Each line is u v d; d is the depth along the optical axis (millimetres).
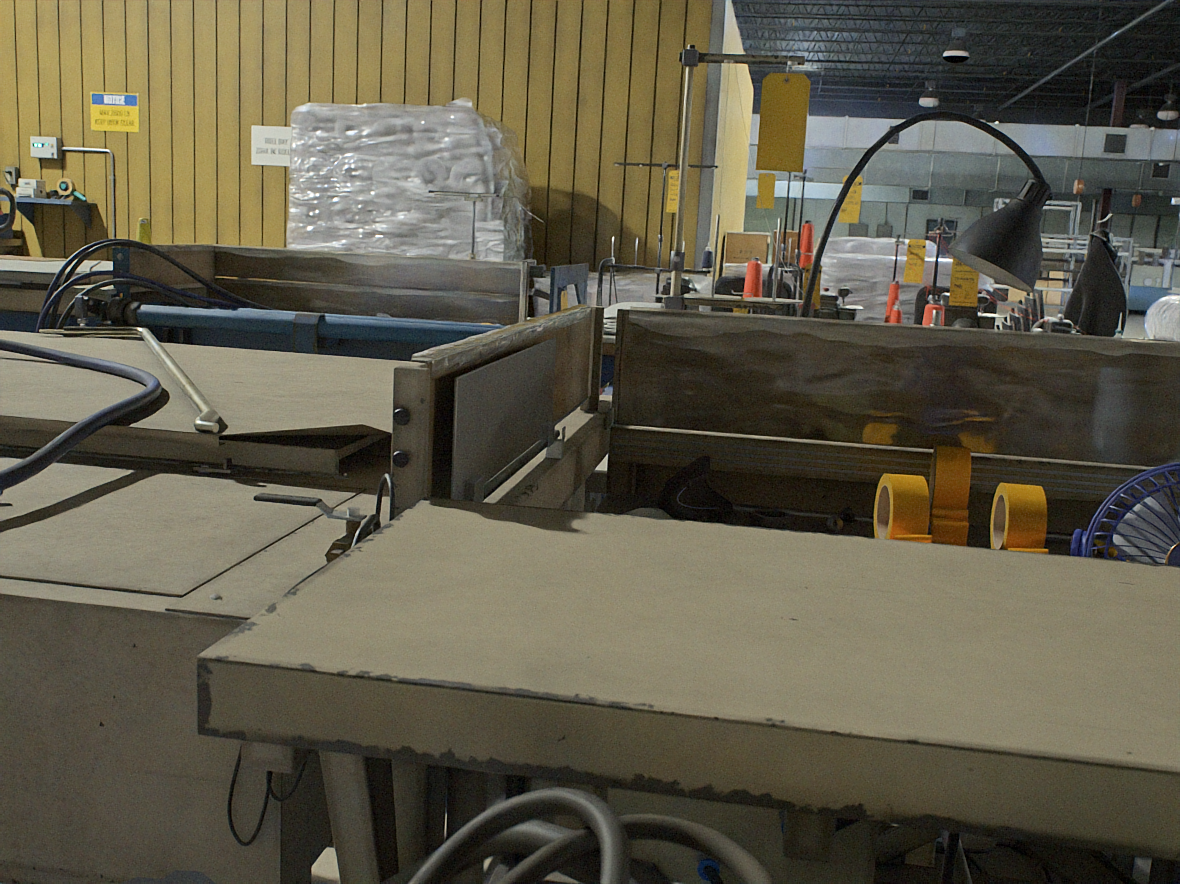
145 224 3007
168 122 8018
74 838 794
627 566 706
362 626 578
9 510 970
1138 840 470
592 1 7409
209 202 8064
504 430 1071
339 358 1811
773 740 489
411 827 787
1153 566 771
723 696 514
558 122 7571
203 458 1187
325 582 644
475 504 842
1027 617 649
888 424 1587
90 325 2573
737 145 9986
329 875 1874
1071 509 1747
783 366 1597
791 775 490
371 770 687
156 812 779
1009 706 520
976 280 3825
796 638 594
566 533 775
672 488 1520
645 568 704
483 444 998
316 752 818
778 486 1816
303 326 2356
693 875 851
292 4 7737
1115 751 479
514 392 1099
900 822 485
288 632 564
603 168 7571
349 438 1225
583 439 1447
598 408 1648
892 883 1571
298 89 7826
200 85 7936
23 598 769
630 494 1653
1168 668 579
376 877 721
